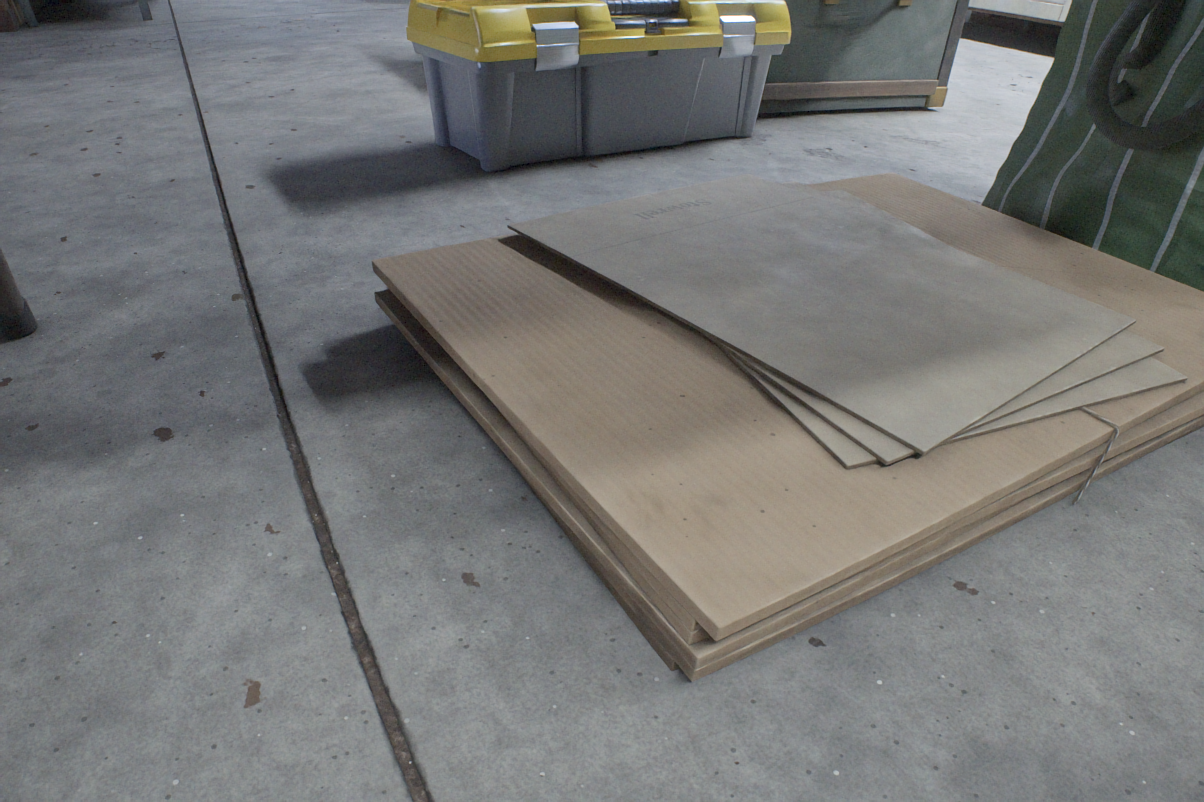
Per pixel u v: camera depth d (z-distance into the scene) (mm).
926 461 433
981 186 1107
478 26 914
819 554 370
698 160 1147
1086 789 335
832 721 368
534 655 400
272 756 344
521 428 462
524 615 423
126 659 385
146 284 760
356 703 371
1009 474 424
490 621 419
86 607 412
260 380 614
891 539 379
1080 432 460
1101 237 813
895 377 486
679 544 375
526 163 1094
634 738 360
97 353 644
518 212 939
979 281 617
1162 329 583
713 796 335
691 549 372
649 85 1092
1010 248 714
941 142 1317
